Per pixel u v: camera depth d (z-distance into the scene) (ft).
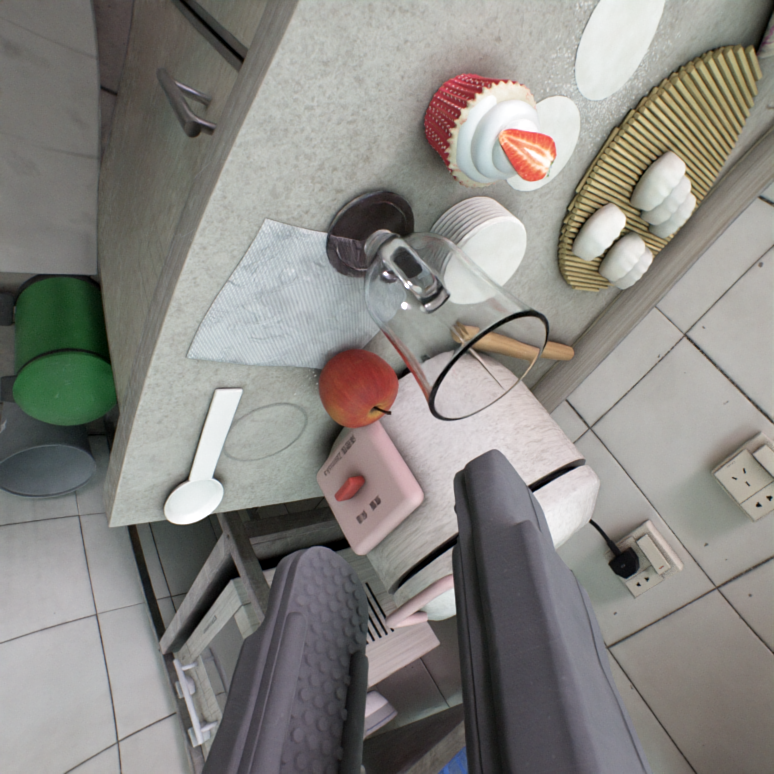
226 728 0.238
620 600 2.005
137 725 2.829
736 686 1.635
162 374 0.971
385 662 2.237
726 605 1.674
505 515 0.248
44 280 2.822
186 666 2.450
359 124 0.761
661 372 1.926
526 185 1.110
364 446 1.349
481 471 0.284
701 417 1.794
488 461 0.290
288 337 1.104
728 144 1.413
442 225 1.053
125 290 1.634
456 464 1.286
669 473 1.885
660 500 1.907
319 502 3.699
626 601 1.983
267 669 0.262
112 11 2.086
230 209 0.764
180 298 0.849
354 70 0.673
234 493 1.562
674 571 1.762
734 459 1.610
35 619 2.917
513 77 0.829
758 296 1.629
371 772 2.035
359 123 0.759
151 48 1.637
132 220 1.633
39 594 3.035
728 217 1.659
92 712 2.744
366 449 1.343
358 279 1.077
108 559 3.550
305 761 0.233
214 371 1.059
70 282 2.901
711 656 1.700
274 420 1.351
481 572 0.219
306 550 0.358
